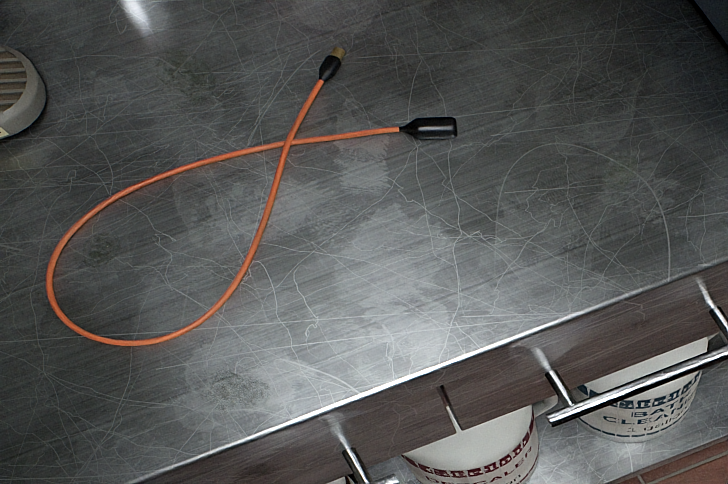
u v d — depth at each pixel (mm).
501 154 763
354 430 778
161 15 790
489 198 754
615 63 784
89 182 754
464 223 749
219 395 714
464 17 793
